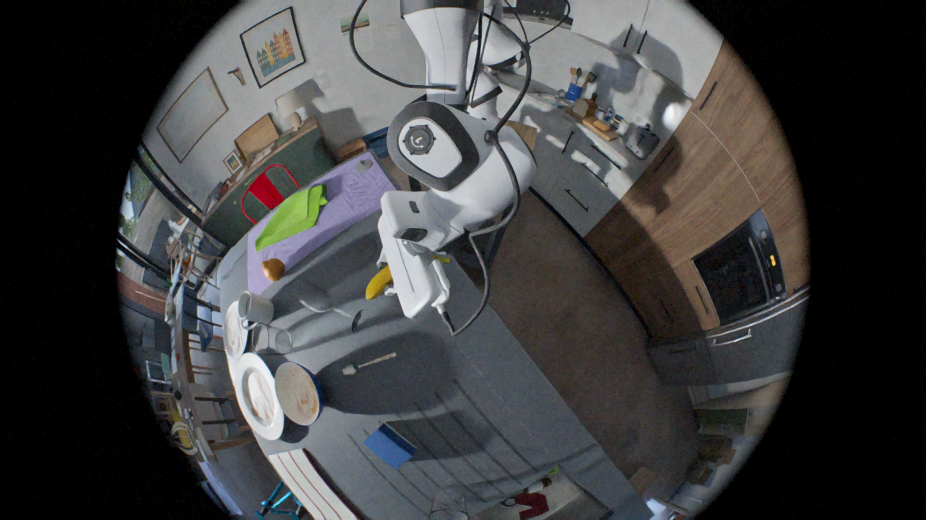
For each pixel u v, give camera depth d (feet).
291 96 2.553
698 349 2.022
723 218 1.183
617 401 3.316
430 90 0.723
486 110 1.699
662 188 2.177
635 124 2.817
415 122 0.518
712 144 0.848
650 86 1.754
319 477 0.640
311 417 0.845
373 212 1.702
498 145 0.550
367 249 1.544
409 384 1.147
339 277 1.432
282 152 3.424
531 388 1.156
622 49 1.256
